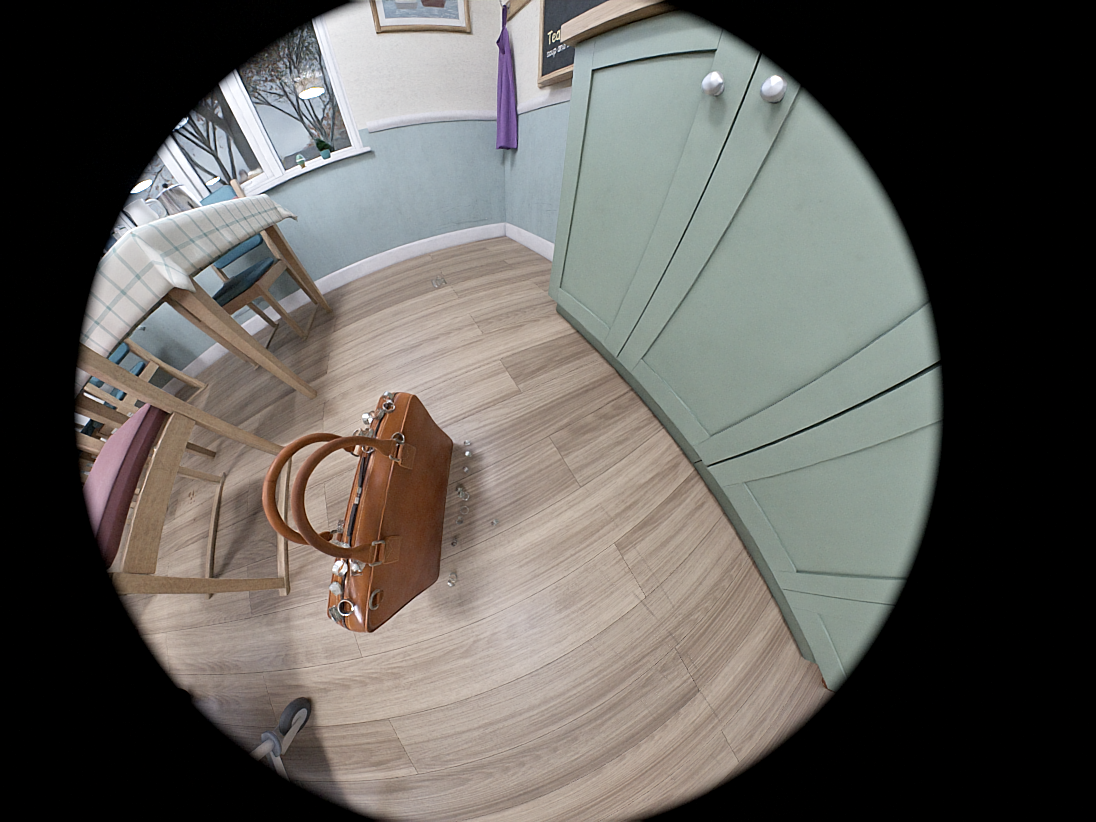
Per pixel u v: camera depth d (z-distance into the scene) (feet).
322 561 1.326
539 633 1.121
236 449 1.861
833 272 0.332
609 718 0.689
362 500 0.784
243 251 1.925
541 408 2.130
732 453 1.145
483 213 4.393
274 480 0.444
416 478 1.157
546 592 1.287
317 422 2.089
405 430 1.070
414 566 1.008
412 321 2.985
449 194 3.670
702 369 1.223
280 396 2.331
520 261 4.039
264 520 1.441
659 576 1.261
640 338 1.644
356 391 2.312
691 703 0.625
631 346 1.783
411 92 1.663
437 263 4.181
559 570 1.371
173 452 0.623
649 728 0.581
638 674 0.860
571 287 2.205
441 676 0.927
